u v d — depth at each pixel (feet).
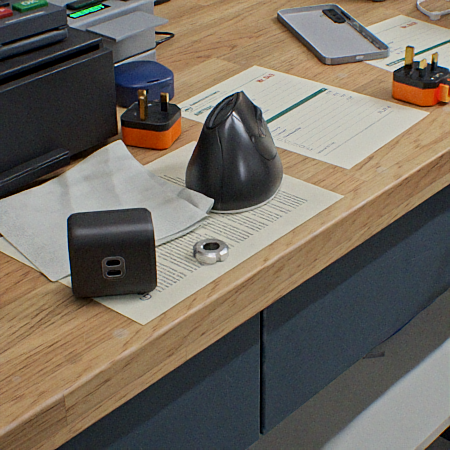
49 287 2.506
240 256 2.614
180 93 3.510
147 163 3.066
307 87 3.541
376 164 3.046
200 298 2.460
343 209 2.819
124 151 2.947
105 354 2.277
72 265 2.383
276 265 2.620
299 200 2.860
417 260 3.441
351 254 3.094
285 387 3.056
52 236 2.678
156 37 3.975
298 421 4.313
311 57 3.782
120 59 3.556
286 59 3.767
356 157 3.084
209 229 2.730
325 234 2.750
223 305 2.501
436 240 3.500
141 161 3.077
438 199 3.411
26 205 2.805
